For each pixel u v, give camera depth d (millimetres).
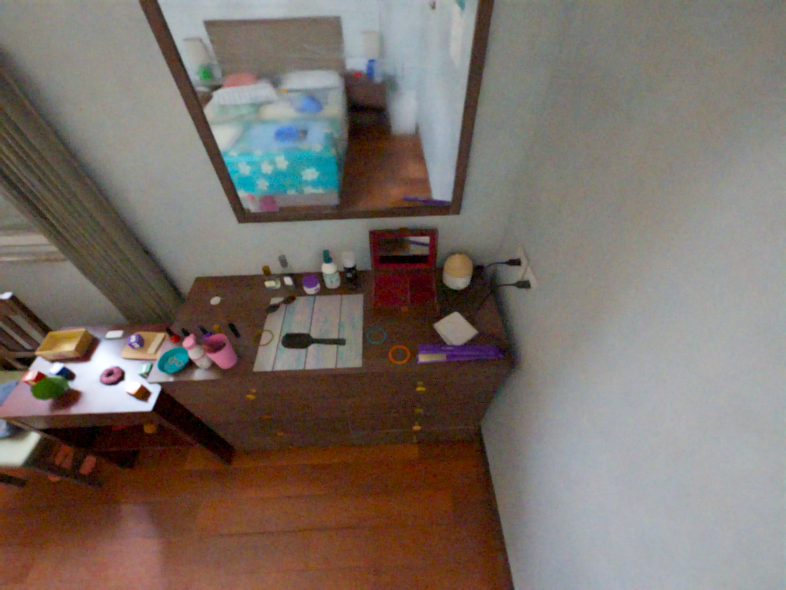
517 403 1218
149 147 986
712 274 467
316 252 1318
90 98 884
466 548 1468
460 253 1246
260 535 1514
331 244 1290
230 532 1523
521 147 1027
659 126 546
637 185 598
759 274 408
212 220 1187
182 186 1084
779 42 378
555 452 945
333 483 1644
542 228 968
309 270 1391
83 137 958
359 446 1755
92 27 774
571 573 884
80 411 1160
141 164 1024
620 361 662
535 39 822
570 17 784
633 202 610
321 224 1217
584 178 756
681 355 522
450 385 1206
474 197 1155
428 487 1625
